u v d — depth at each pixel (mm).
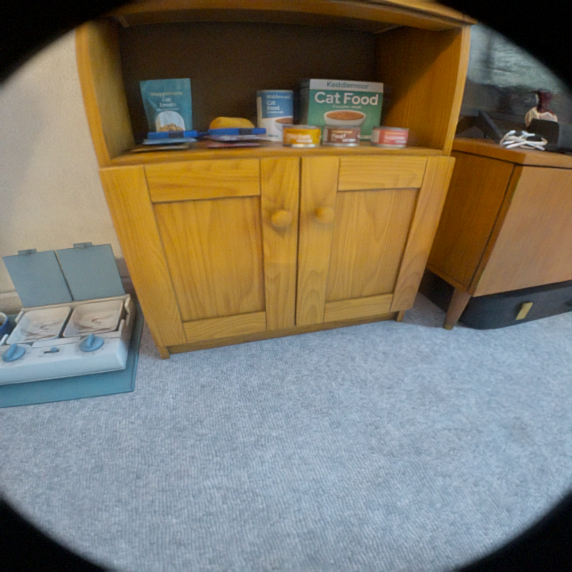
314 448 497
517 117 663
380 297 700
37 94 560
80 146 650
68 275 731
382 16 412
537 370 637
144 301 555
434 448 490
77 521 374
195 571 331
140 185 438
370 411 561
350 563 342
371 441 506
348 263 628
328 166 491
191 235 511
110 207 445
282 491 434
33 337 697
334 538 373
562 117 686
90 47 338
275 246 555
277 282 604
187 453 486
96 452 478
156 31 531
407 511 402
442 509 400
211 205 490
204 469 463
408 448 492
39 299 738
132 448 489
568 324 780
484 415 543
